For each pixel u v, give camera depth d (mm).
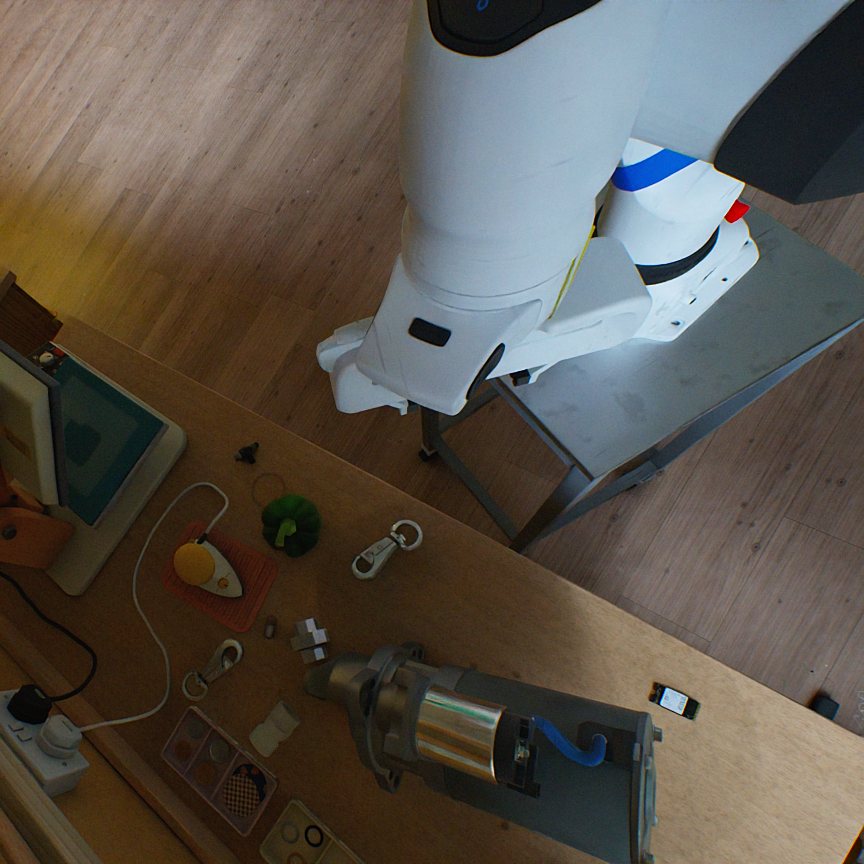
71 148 2677
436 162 212
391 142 1987
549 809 472
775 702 569
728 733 576
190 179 2314
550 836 489
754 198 1493
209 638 815
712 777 571
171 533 889
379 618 735
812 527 1257
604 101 179
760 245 694
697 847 560
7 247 2645
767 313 671
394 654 633
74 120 2732
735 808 558
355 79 2133
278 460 855
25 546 847
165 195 2343
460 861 629
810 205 1439
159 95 2543
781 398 1346
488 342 276
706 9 191
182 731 787
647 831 455
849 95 175
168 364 2081
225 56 2450
